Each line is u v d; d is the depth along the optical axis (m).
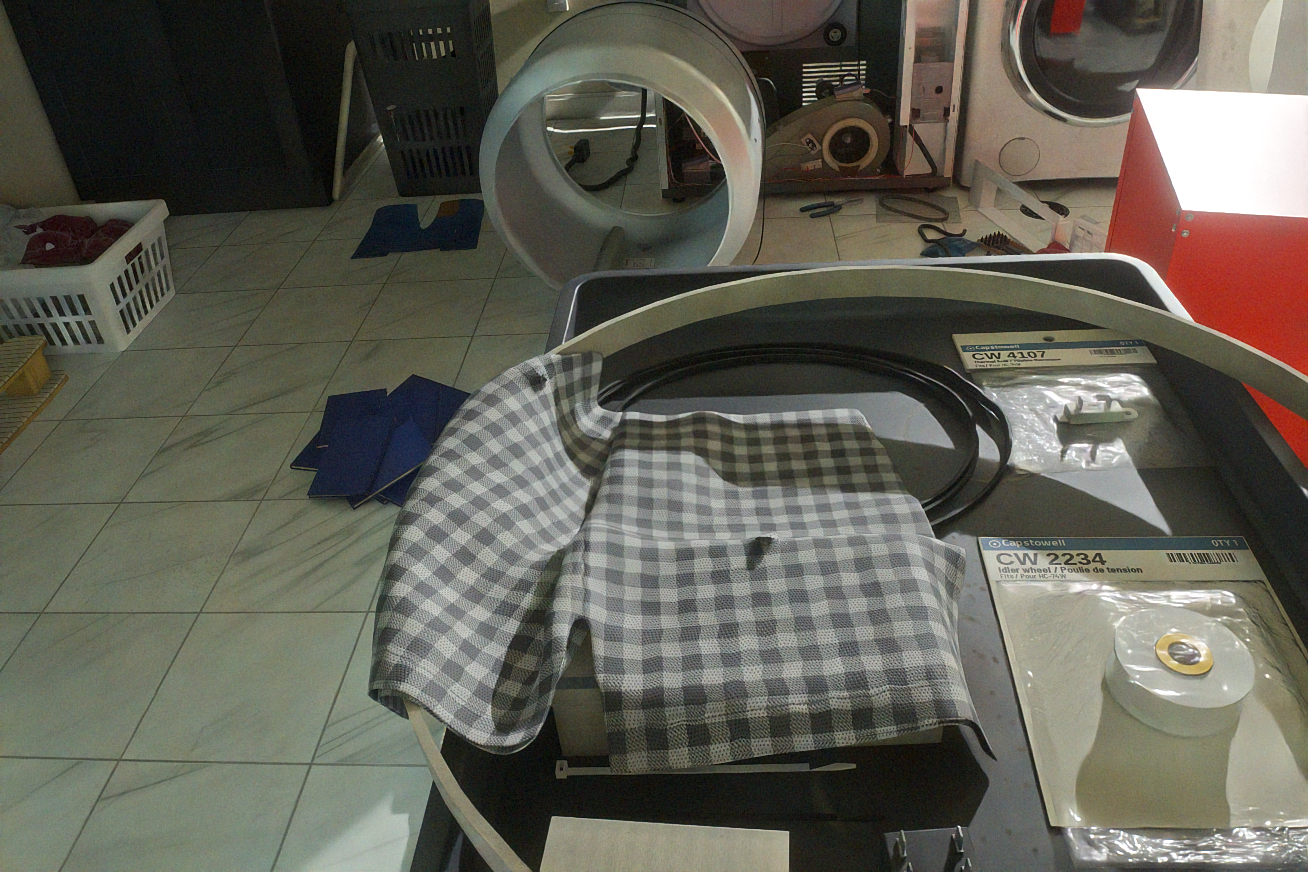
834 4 3.095
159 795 1.393
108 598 1.737
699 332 0.766
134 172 3.047
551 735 0.471
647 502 0.581
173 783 1.409
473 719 0.418
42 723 1.512
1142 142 1.367
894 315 0.765
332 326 2.498
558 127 3.612
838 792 0.435
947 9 2.692
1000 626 0.504
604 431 0.656
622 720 0.427
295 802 1.372
